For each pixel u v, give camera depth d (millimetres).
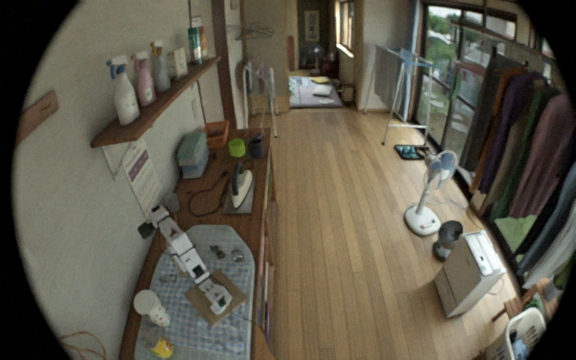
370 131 3378
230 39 2508
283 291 1643
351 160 2833
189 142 1364
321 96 4251
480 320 1279
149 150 1043
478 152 1174
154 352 548
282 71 3498
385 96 3066
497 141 872
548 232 574
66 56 425
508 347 656
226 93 2705
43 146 401
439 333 1285
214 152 1513
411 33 2828
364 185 2492
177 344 641
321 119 3672
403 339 1302
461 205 2210
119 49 704
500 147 886
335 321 1455
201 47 1330
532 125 649
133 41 788
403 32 3078
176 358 601
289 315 1501
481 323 1258
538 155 638
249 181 1269
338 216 2181
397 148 3027
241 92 3269
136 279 848
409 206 2240
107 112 704
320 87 4409
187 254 689
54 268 411
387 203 2284
